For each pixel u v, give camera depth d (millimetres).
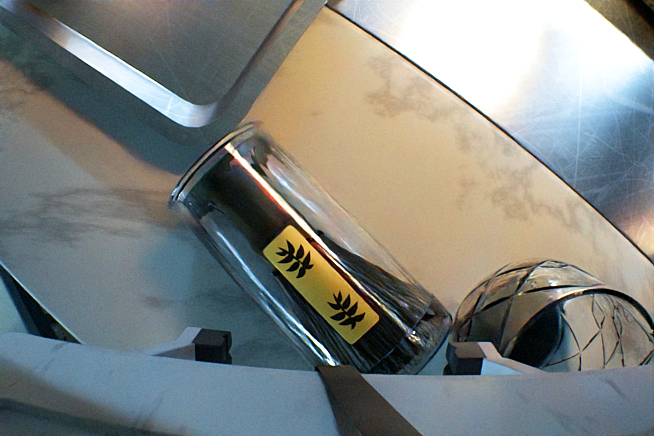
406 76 276
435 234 277
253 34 275
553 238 275
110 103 283
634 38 269
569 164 273
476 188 276
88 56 268
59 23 279
